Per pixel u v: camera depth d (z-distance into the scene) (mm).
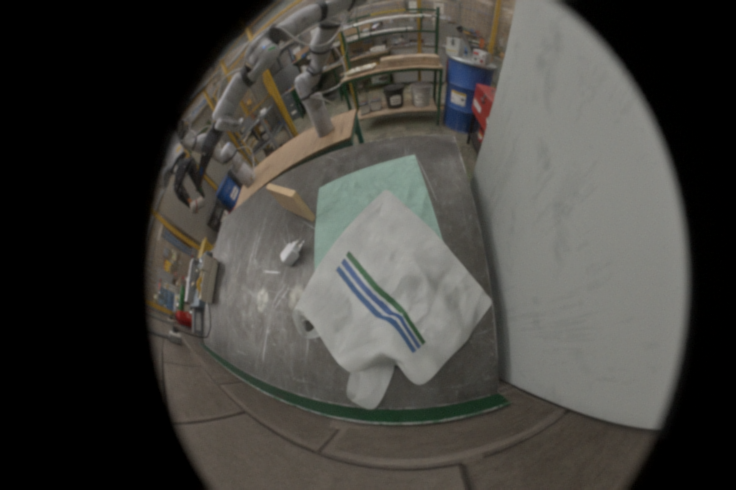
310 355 315
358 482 101
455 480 106
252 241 397
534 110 153
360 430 215
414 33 1216
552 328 203
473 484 96
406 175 425
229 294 349
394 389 302
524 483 69
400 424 233
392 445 181
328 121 527
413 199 403
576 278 151
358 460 140
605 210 86
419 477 117
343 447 160
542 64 79
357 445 171
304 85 300
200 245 724
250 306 340
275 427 145
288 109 1873
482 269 359
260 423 134
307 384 297
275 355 309
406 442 189
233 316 329
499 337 407
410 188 412
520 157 237
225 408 90
